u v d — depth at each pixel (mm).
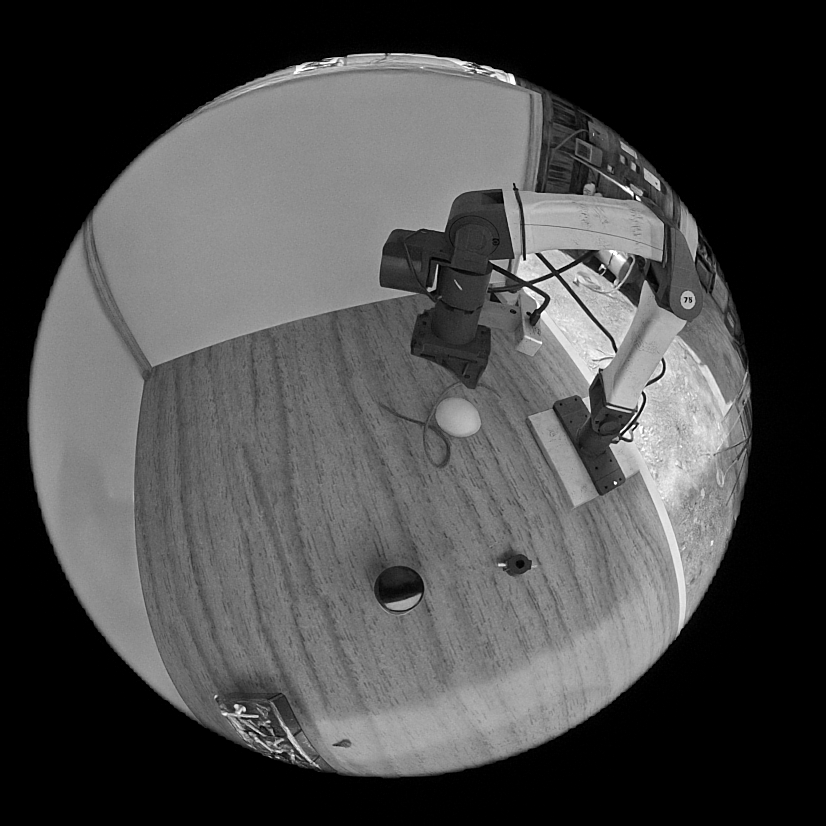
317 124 416
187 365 717
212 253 566
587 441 539
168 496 544
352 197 572
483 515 533
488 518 530
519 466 578
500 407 644
